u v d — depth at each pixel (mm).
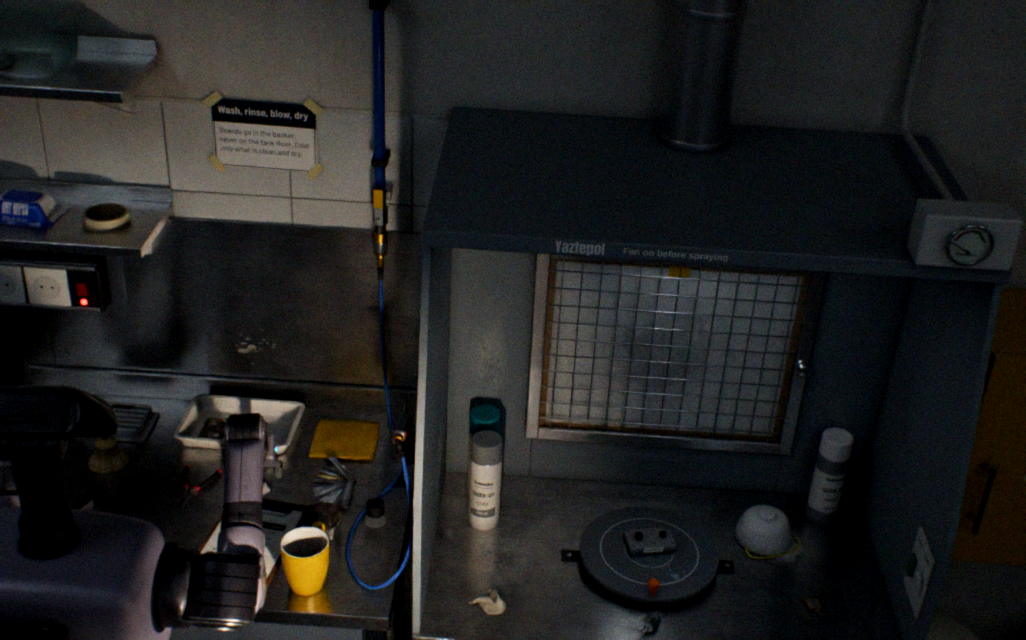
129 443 2642
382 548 2394
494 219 1988
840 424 2584
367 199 2538
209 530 2414
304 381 2779
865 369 2511
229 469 2171
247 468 2167
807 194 2136
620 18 2320
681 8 2171
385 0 2269
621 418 2611
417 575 2197
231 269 2627
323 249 2592
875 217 2068
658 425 2592
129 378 2767
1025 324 2443
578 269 2430
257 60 2394
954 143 2420
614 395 2581
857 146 2341
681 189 2128
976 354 2027
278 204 2552
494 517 2523
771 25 2315
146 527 1702
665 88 2387
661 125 2384
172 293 2664
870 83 2365
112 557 1646
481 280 2442
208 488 2525
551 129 2337
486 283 2445
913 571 2258
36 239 2374
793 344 2496
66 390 1560
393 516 2478
